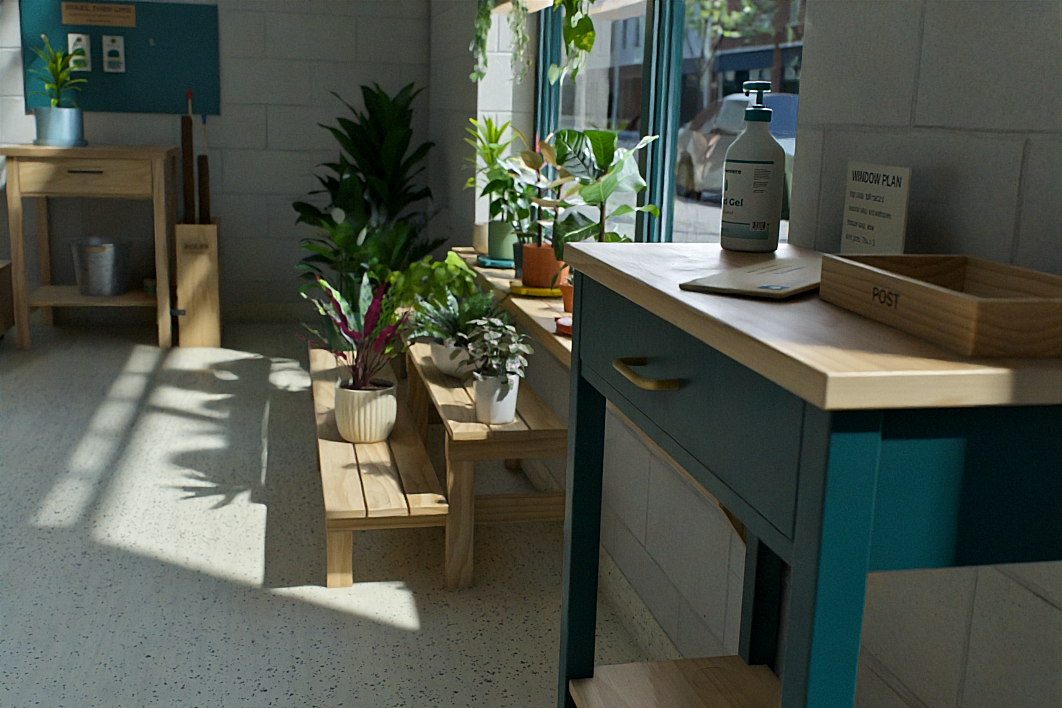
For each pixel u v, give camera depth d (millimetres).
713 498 1594
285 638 2216
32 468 3179
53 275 5138
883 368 762
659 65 2725
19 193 4519
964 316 809
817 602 793
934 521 804
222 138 5162
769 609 1563
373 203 4479
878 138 1301
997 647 1096
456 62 4469
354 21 5172
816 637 799
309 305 5403
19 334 4630
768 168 1365
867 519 787
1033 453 809
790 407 827
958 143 1147
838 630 802
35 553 2589
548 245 3153
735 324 907
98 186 4571
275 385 4198
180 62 5043
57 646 2155
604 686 1506
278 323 5382
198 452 3370
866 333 886
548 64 3922
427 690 2035
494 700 2007
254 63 5122
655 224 2805
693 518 1918
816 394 757
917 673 1238
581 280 1406
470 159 4168
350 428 2766
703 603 1878
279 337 5061
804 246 1492
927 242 1205
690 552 1935
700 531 1887
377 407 2756
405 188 4920
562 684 1536
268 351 4769
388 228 4437
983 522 812
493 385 2371
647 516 2166
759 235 1381
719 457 965
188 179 4678
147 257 5206
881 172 1185
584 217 2540
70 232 5114
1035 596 1039
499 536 2780
